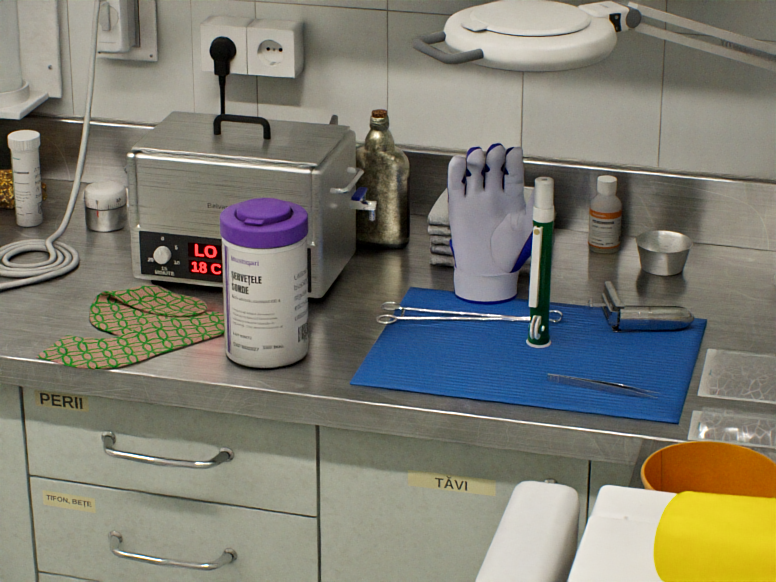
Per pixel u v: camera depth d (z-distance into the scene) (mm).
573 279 2674
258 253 2369
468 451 2375
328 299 2625
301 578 2522
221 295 2643
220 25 2841
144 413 2494
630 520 1300
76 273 2720
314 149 2574
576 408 2317
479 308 2584
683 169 2772
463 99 2831
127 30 2882
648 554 1259
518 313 2567
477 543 2422
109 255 2777
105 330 2542
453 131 2855
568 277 2680
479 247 2571
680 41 2379
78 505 2582
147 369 2440
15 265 2729
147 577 2595
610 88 2757
